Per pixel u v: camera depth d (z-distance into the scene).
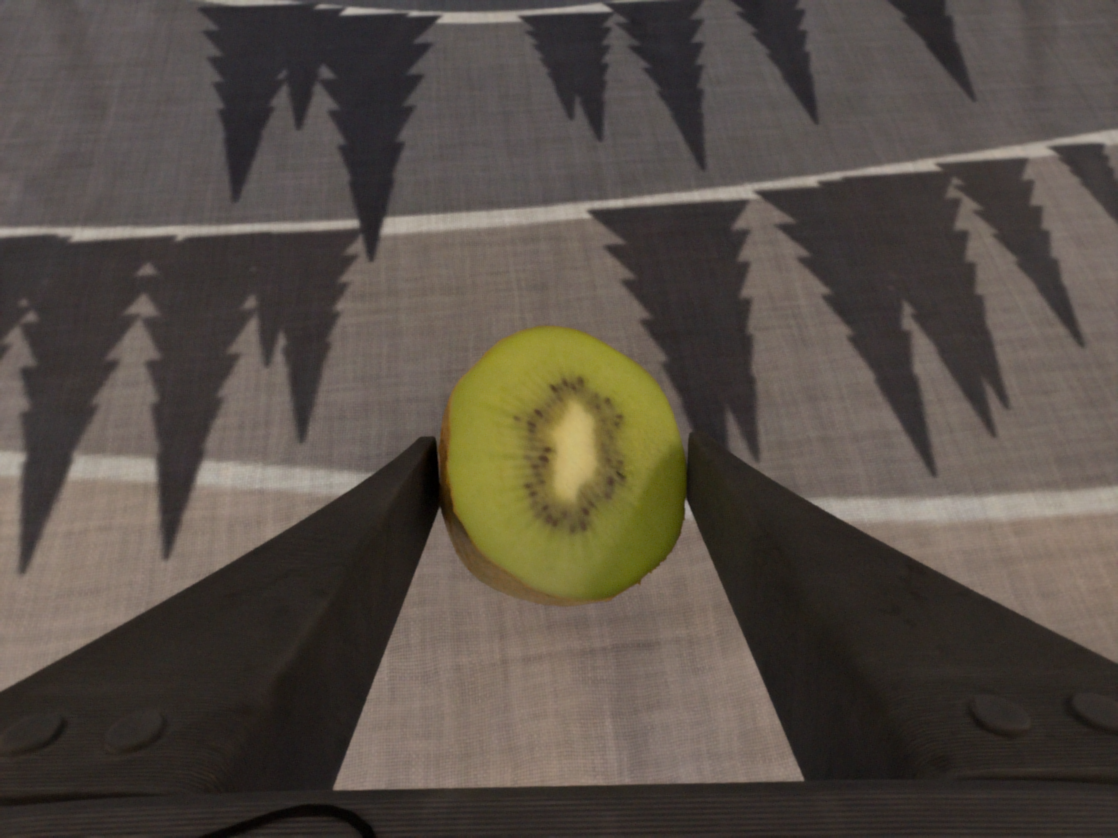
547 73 0.241
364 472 0.171
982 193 0.223
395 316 0.193
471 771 0.143
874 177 0.224
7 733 0.056
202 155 0.218
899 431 0.182
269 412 0.178
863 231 0.214
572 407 0.143
